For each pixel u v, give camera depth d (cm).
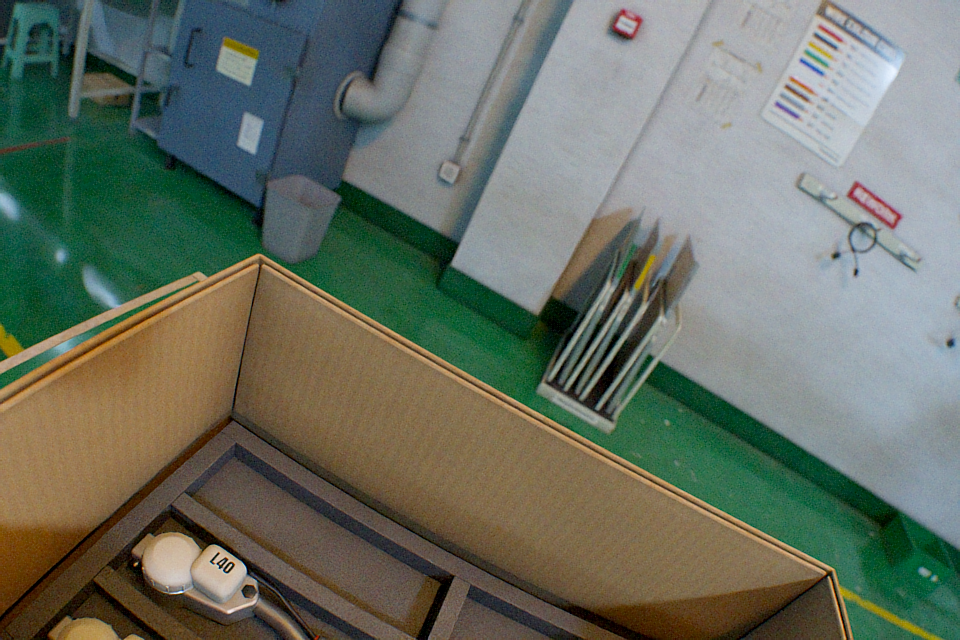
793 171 189.4
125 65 275.8
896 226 179.7
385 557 31.0
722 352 229.0
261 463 31.4
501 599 30.0
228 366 29.8
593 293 232.5
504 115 223.0
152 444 24.9
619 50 173.1
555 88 186.5
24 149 183.5
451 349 201.8
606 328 184.9
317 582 27.6
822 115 176.3
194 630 22.0
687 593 28.4
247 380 31.5
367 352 27.7
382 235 259.0
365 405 29.3
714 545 26.3
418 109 235.0
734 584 27.1
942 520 213.8
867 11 153.6
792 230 198.2
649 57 170.5
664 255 222.4
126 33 275.9
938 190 167.5
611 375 226.3
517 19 202.2
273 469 31.2
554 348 236.7
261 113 188.7
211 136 201.3
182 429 27.6
